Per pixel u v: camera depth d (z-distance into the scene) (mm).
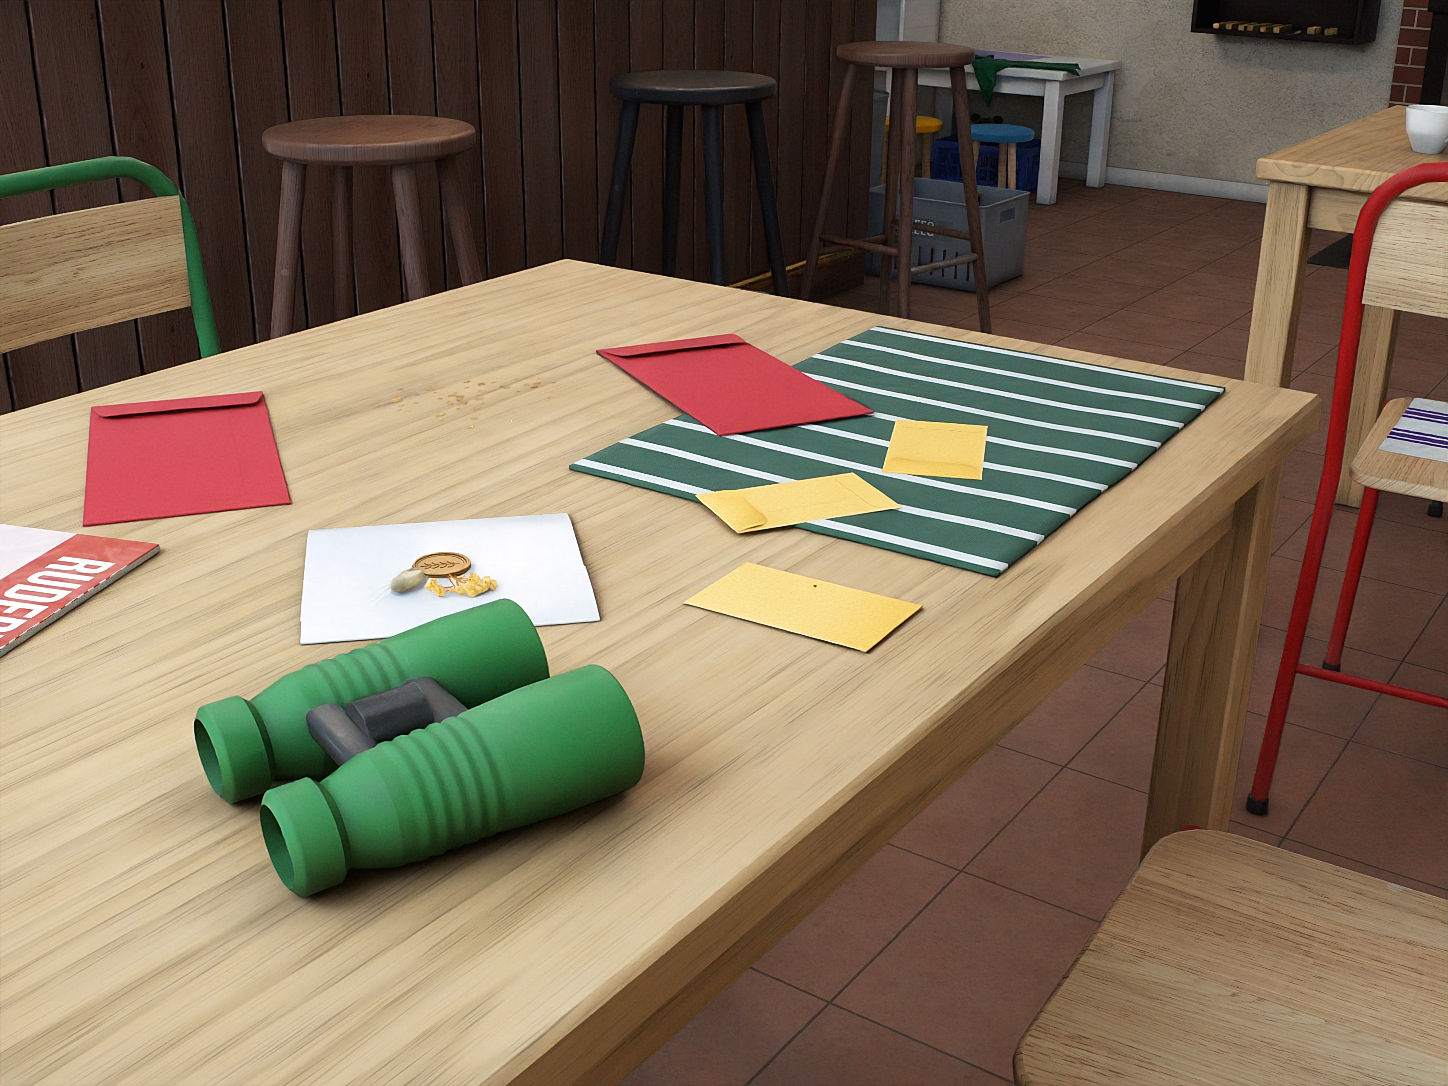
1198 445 1086
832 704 740
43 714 721
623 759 636
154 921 579
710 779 678
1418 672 2418
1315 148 2339
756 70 3961
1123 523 952
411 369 1229
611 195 3138
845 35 4261
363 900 594
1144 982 1016
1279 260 2287
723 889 606
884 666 777
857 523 938
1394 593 2689
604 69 3488
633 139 3104
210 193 2717
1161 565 957
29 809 647
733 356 1258
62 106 2450
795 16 4046
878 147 4845
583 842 632
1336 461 1898
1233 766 1305
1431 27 4997
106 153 2533
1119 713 2291
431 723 642
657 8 3588
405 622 807
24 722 714
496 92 3230
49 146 2448
